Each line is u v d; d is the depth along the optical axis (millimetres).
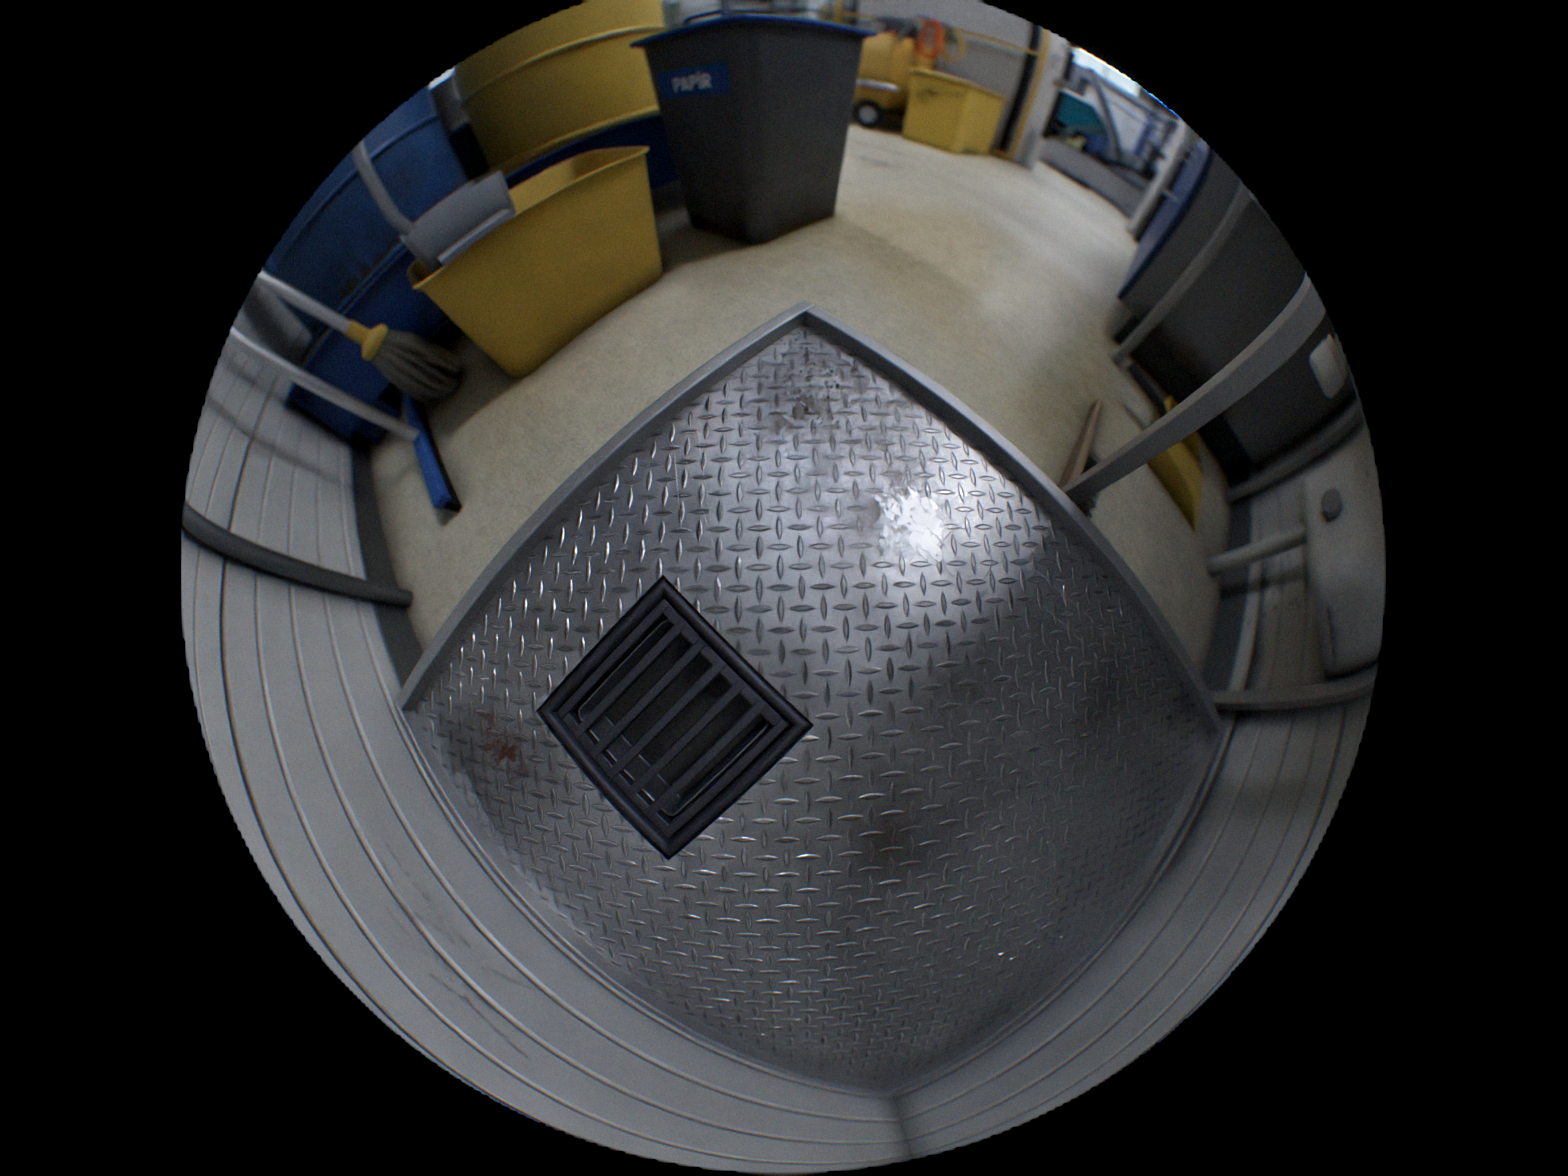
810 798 280
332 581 242
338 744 158
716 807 277
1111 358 519
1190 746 265
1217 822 168
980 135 830
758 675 309
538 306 404
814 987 221
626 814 274
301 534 216
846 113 340
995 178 843
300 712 126
